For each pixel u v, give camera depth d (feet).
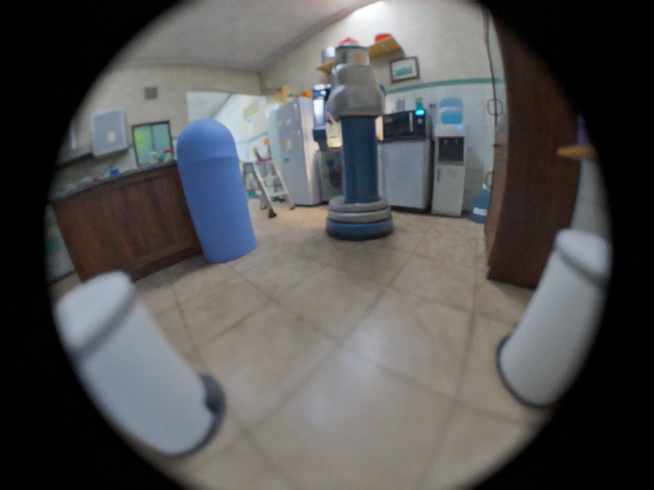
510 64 1.249
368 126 3.875
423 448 0.872
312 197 8.840
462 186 5.212
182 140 3.061
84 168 4.558
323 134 3.727
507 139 1.792
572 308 0.627
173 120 7.598
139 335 0.773
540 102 1.225
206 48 6.339
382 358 1.725
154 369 0.791
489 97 4.203
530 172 1.708
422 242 4.210
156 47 4.462
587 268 0.539
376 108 3.551
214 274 3.652
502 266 2.381
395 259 3.605
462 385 1.266
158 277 3.650
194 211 3.695
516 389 0.966
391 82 6.149
